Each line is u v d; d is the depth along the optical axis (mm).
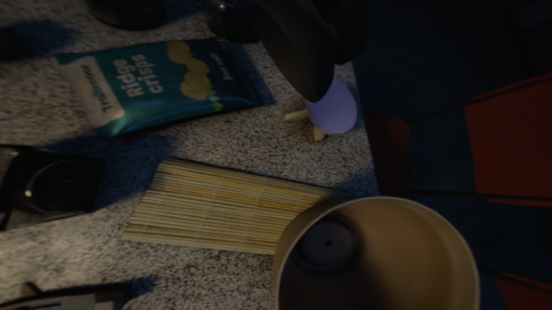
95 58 189
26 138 190
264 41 69
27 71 203
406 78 1370
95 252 185
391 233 204
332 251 215
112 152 205
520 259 1266
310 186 242
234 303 203
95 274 181
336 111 216
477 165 486
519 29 1720
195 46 216
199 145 228
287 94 271
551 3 1560
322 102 215
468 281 146
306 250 209
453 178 1277
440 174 1258
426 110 1350
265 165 242
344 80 300
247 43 273
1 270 167
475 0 1687
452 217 1207
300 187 237
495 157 456
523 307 400
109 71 186
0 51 185
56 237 180
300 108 271
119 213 196
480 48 1659
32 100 198
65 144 197
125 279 186
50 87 205
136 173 207
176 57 201
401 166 646
